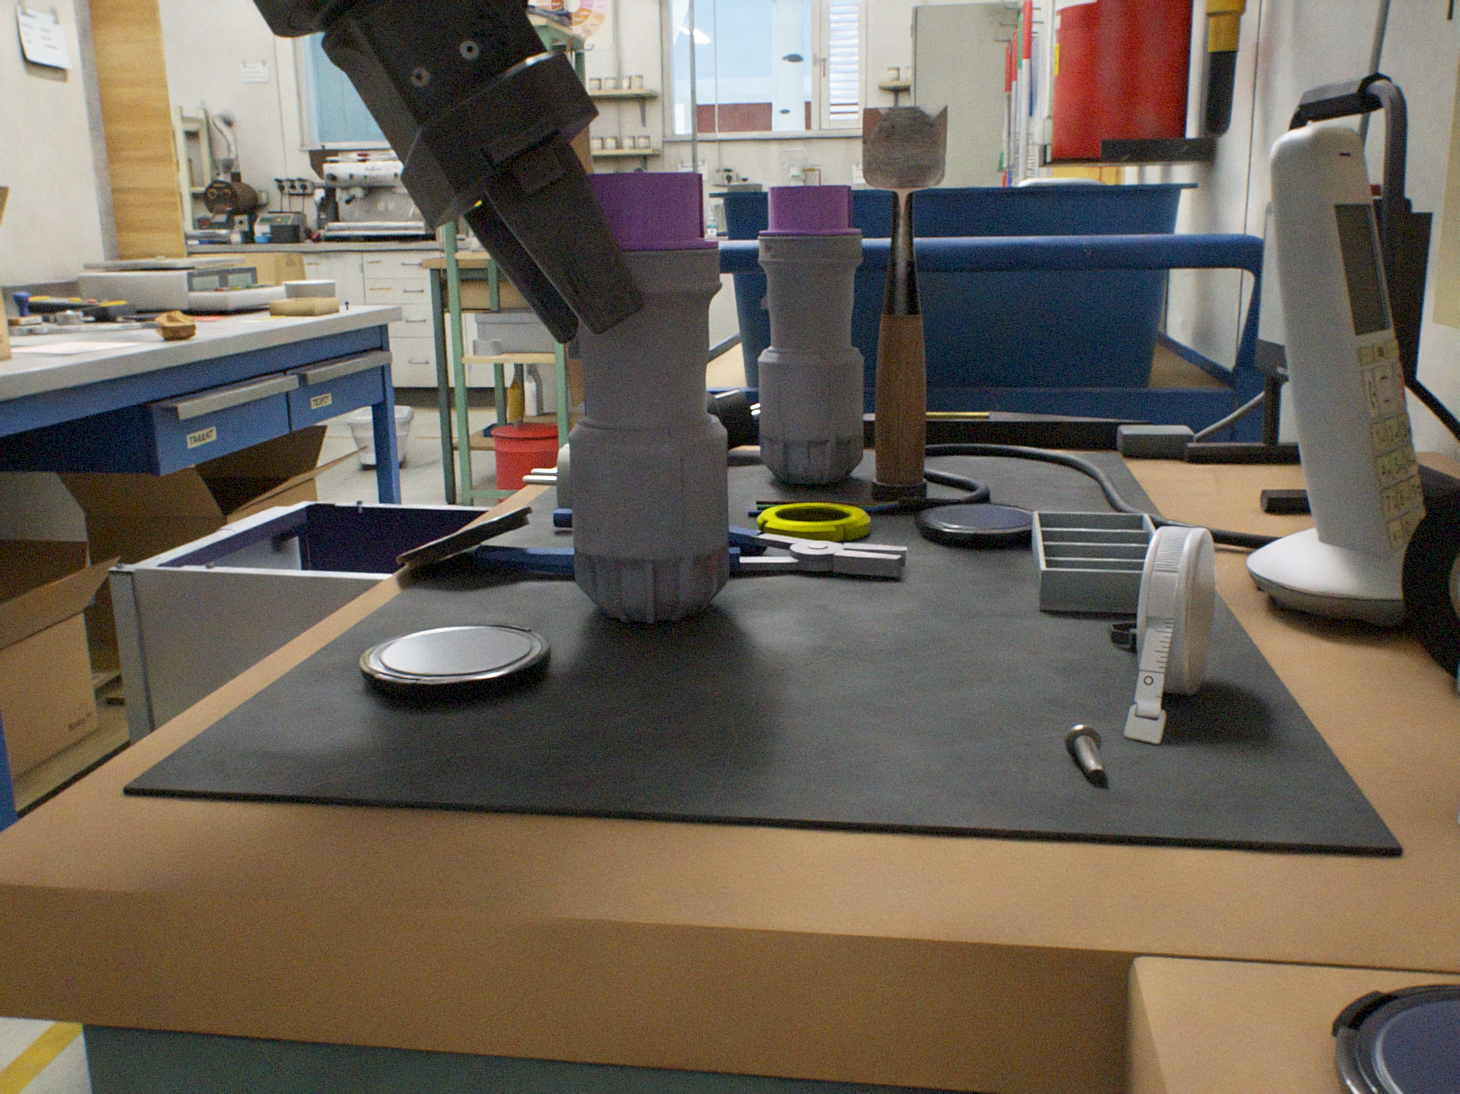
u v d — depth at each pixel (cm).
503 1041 31.2
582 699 43.0
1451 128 84.5
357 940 31.1
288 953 31.5
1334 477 49.9
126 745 276.7
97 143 305.3
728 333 732.8
